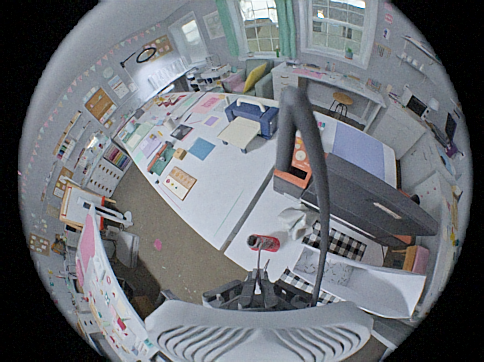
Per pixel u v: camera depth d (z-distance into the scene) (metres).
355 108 1.540
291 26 0.962
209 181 0.591
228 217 0.499
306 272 0.347
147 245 1.410
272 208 0.483
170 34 1.700
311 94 1.902
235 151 0.641
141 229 1.543
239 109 0.595
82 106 1.037
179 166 0.676
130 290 1.033
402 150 0.981
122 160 2.107
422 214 0.088
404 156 1.034
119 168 2.074
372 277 0.190
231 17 1.150
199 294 1.048
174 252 1.321
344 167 0.172
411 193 0.752
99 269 0.514
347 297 0.148
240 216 0.493
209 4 0.926
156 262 1.281
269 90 1.762
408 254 0.483
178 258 1.280
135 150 0.901
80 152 1.334
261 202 0.502
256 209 0.493
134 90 1.958
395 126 0.884
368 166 0.461
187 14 1.147
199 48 2.172
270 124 0.546
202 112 0.884
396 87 0.736
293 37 1.112
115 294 0.435
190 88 2.886
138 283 1.139
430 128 0.464
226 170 0.600
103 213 1.098
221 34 1.534
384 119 0.960
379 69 0.761
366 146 0.507
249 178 0.559
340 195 0.239
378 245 0.307
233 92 1.911
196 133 0.775
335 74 1.221
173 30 1.633
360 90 0.982
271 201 0.496
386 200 0.135
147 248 1.389
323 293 0.295
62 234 0.927
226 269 1.158
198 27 1.453
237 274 1.117
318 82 1.623
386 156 0.454
